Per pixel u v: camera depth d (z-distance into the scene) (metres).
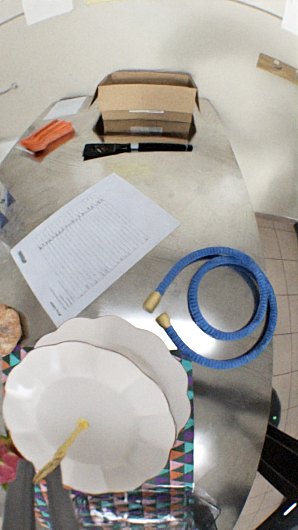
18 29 0.227
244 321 0.297
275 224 1.450
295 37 0.200
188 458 0.208
